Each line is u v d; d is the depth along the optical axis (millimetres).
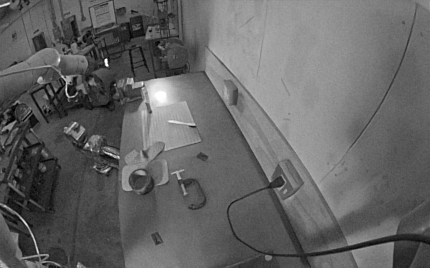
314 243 391
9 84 132
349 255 236
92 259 932
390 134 174
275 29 443
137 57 4174
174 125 928
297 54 392
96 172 1618
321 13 258
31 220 963
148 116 983
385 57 151
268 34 487
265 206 602
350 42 219
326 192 370
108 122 2257
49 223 1044
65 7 3698
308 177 432
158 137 863
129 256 439
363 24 170
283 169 489
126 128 912
